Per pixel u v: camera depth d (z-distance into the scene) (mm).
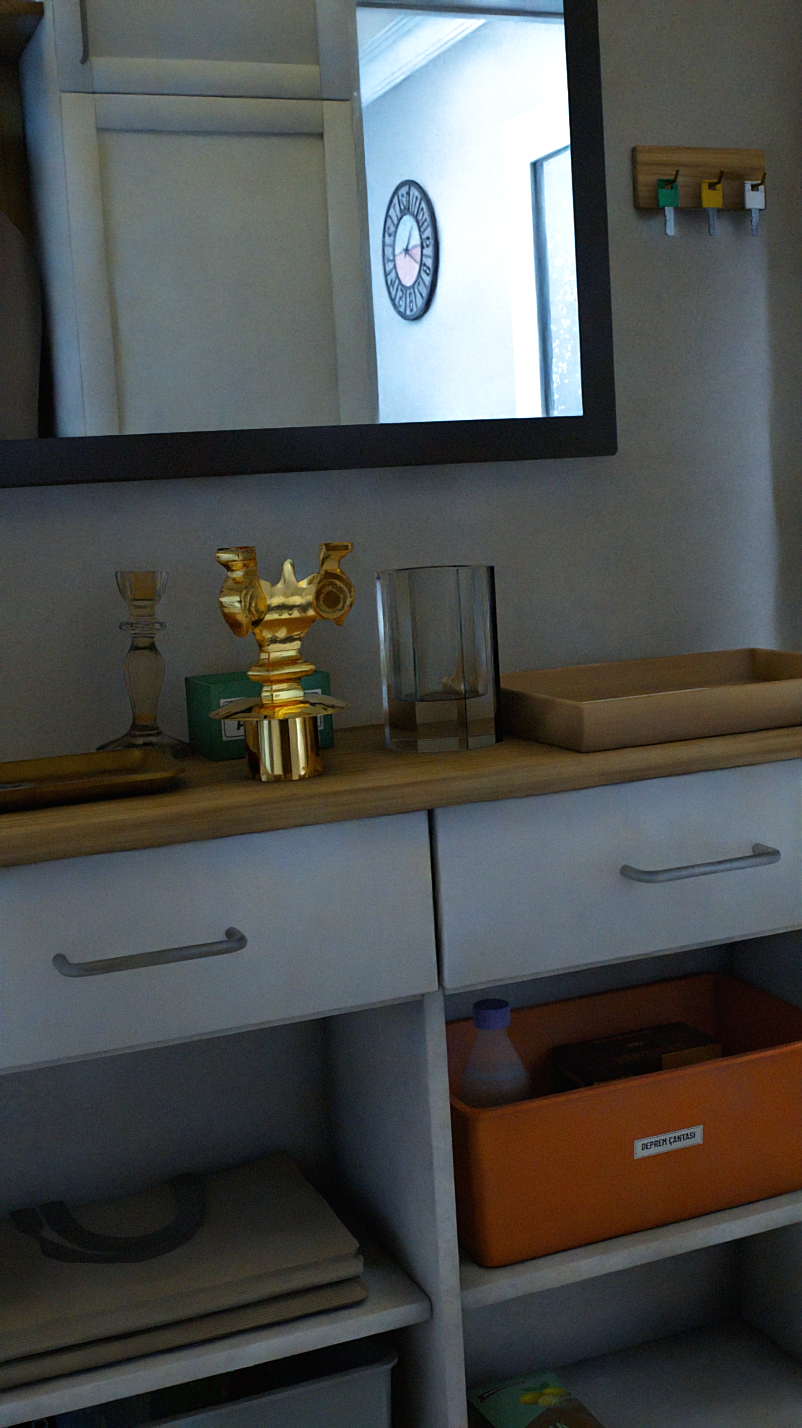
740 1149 1441
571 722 1288
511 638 1564
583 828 1282
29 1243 1339
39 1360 1222
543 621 1575
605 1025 1619
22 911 1122
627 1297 1686
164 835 1141
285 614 1225
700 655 1590
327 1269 1308
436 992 1271
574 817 1278
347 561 1493
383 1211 1415
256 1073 1503
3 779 1284
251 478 1450
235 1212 1387
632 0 1541
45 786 1169
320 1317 1302
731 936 1347
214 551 1445
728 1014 1640
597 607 1595
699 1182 1430
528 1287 1354
